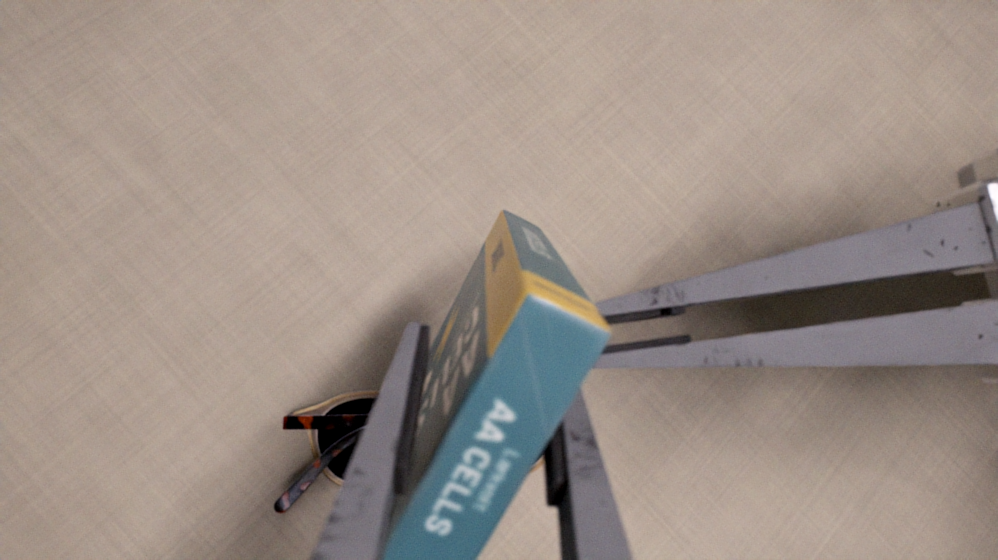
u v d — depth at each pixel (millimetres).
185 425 253
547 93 315
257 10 297
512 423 86
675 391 293
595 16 331
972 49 373
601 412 284
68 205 263
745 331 306
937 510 303
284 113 289
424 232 288
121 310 258
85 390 249
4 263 254
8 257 255
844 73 352
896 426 309
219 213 273
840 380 309
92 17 282
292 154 285
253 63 291
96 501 241
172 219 269
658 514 279
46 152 266
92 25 282
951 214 133
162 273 264
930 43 368
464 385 91
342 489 77
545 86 316
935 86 362
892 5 370
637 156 317
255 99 288
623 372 290
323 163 287
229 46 291
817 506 293
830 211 330
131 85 279
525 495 270
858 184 337
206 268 267
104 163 269
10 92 269
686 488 284
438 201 293
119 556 239
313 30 300
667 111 326
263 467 254
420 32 310
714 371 299
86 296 257
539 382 85
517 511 268
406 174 293
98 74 277
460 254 289
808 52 351
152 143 275
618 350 134
